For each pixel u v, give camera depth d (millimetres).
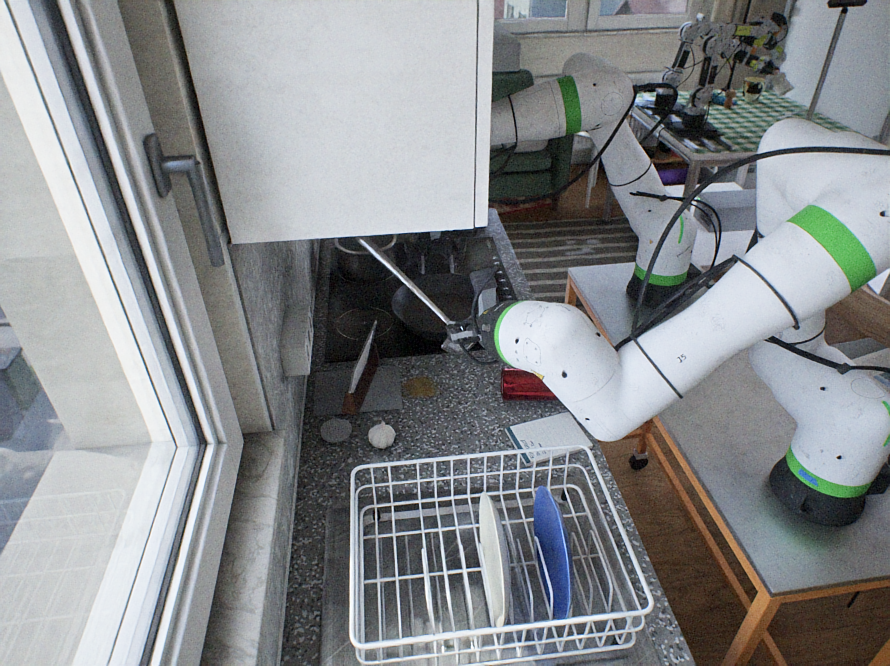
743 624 1076
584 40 4485
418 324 1595
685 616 1909
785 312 783
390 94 743
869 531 1072
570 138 3935
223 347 903
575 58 1493
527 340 822
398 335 1566
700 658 1805
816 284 762
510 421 1318
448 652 849
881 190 740
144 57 670
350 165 788
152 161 653
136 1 639
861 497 1064
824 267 756
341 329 1590
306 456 1244
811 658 1801
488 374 1446
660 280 1606
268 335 1042
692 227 1528
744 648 1085
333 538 1082
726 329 805
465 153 797
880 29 2881
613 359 834
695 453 1223
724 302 808
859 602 1940
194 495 777
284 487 1076
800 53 3434
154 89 690
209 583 743
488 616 971
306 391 1404
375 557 1059
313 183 796
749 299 791
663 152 4770
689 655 915
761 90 3412
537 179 4088
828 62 2680
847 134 829
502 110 1350
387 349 1519
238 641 724
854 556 1033
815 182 821
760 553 1039
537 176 4077
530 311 850
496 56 1119
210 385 812
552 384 840
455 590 1008
